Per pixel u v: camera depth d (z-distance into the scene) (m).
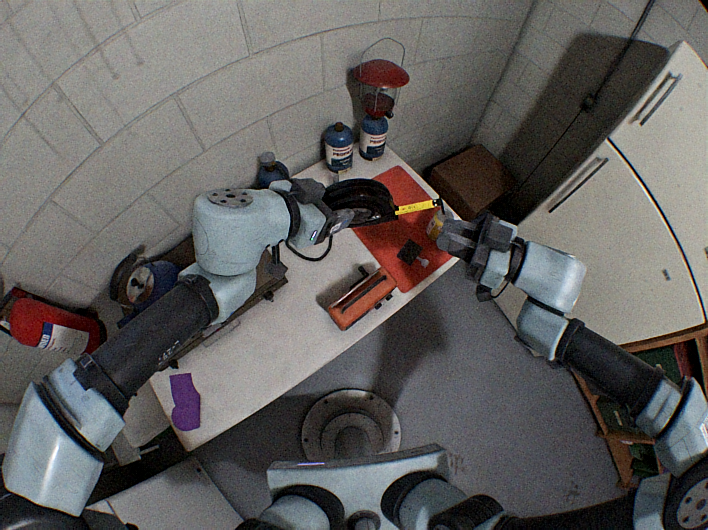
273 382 0.697
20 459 0.053
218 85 0.486
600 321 0.787
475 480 1.157
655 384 0.127
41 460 0.067
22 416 0.074
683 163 0.237
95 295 0.686
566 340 0.254
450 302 1.523
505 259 0.316
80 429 0.106
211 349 0.723
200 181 0.696
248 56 0.465
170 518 0.664
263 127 0.686
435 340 1.451
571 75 0.766
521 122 1.255
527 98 1.105
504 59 1.002
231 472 1.188
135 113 0.398
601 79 0.627
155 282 0.557
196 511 0.829
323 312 0.763
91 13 0.153
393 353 1.431
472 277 0.359
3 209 0.248
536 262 0.295
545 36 0.726
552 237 0.869
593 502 0.930
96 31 0.192
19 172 0.246
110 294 0.457
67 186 0.381
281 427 1.294
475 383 1.362
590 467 1.066
